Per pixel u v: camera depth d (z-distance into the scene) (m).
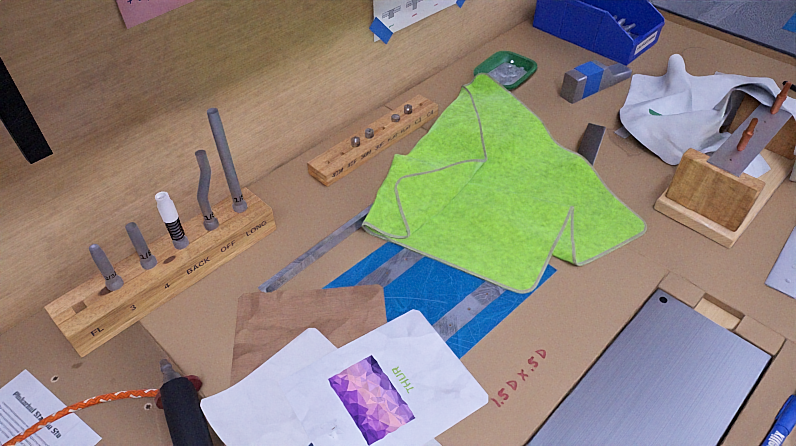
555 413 0.570
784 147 0.789
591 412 0.570
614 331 0.632
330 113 0.856
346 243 0.720
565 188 0.780
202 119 0.698
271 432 0.554
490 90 0.920
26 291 0.645
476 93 0.929
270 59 0.726
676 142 0.791
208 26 0.641
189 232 0.682
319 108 0.833
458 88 0.945
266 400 0.578
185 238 0.665
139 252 0.628
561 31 1.039
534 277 0.679
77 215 0.643
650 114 0.852
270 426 0.558
